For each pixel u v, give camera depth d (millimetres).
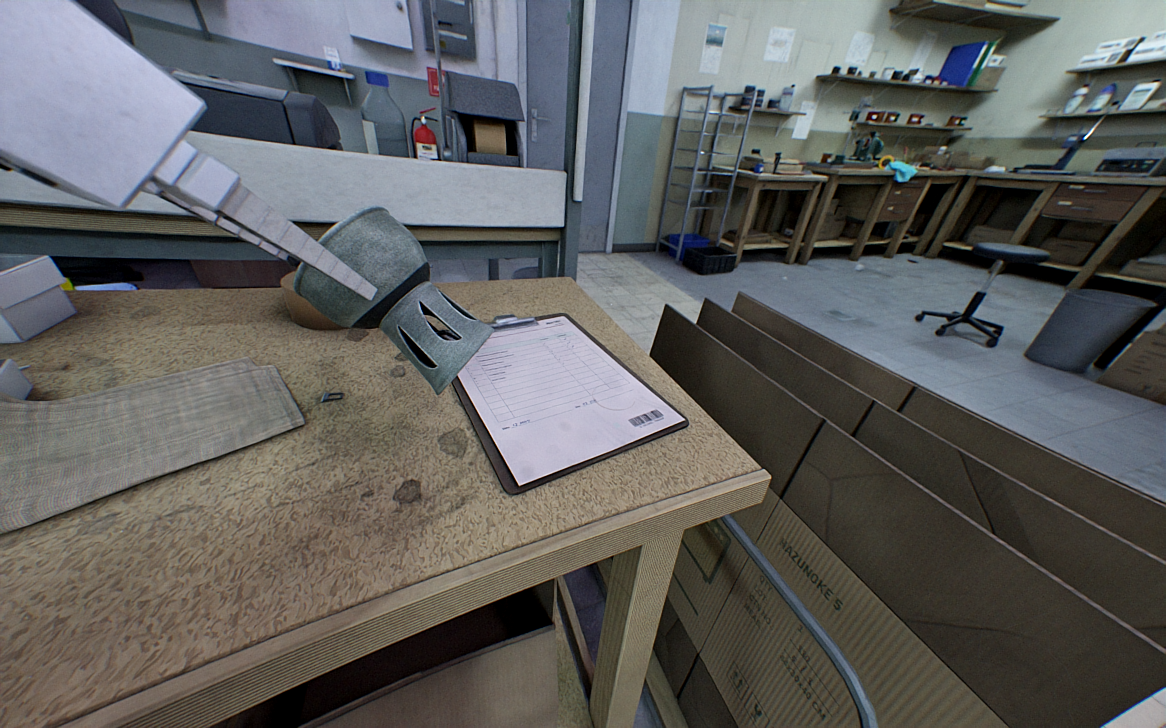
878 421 657
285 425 389
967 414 660
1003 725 458
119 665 243
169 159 174
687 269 3854
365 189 686
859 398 680
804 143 4449
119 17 175
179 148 175
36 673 242
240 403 414
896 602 530
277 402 420
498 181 761
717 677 794
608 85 3364
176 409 401
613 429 433
